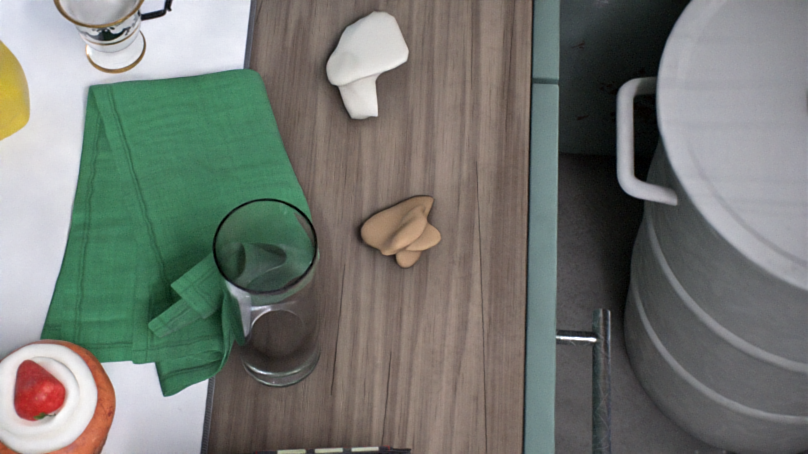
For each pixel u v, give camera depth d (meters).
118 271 0.888
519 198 0.913
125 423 0.850
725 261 1.345
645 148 1.867
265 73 0.962
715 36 1.382
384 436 0.845
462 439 0.842
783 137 1.322
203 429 0.846
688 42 1.379
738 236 1.283
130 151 0.926
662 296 1.539
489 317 0.877
